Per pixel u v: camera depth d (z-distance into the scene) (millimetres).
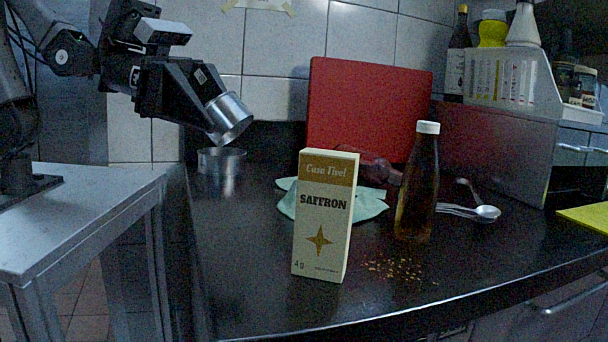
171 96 415
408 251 419
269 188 639
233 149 780
